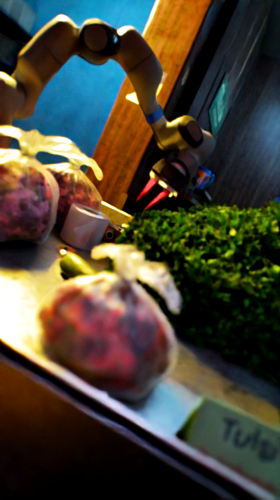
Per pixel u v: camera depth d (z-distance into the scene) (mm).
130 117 1491
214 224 808
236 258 732
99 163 1541
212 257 741
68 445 324
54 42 1019
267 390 616
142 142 1488
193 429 364
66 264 687
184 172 1182
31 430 332
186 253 726
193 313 696
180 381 520
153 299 705
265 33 3118
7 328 461
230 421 364
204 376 566
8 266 637
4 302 518
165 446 314
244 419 365
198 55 1526
